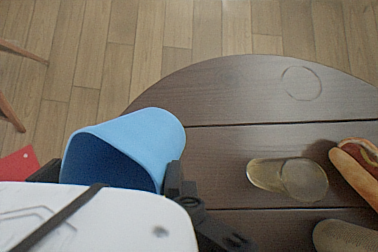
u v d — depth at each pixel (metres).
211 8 1.627
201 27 1.596
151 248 0.065
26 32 1.691
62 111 1.520
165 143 0.162
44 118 1.517
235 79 0.453
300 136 0.417
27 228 0.080
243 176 0.408
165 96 0.455
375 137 0.407
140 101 0.456
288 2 1.594
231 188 0.404
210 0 1.644
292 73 0.447
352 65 1.452
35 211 0.088
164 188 0.119
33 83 1.585
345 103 0.426
